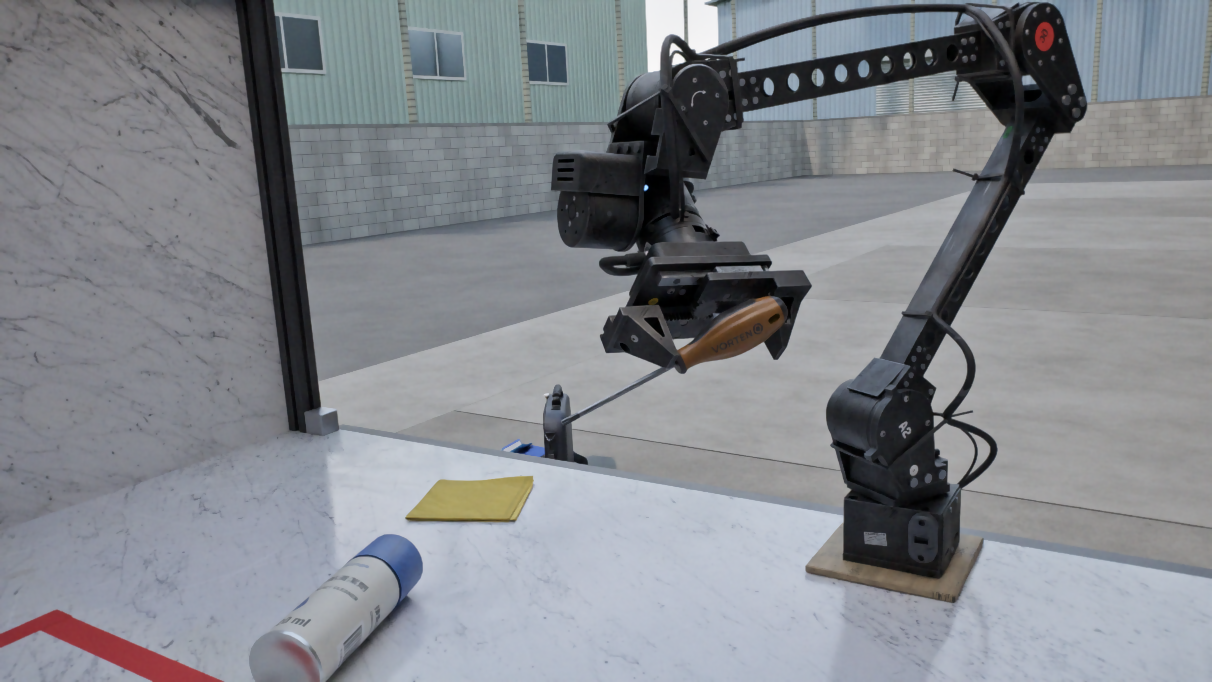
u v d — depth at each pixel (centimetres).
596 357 568.3
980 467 96.6
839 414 89.6
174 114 130.5
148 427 130.5
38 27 114.4
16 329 114.7
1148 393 435.1
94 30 120.2
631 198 70.8
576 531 105.7
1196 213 1243.4
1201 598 84.0
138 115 126.1
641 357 66.9
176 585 97.2
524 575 95.4
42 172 116.0
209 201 136.2
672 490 116.8
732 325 65.9
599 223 69.7
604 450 392.9
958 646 78.2
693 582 92.0
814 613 84.8
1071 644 77.7
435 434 427.6
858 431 87.4
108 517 117.3
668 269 67.1
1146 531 289.2
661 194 72.9
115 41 122.7
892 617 83.4
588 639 82.3
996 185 91.3
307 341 148.5
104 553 106.3
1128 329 571.1
